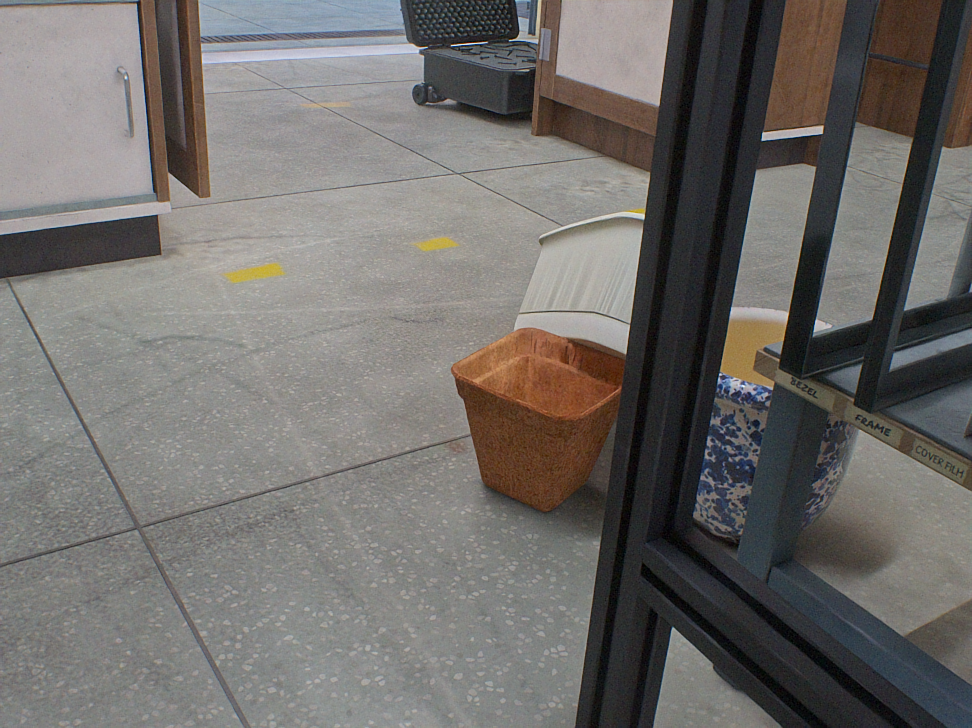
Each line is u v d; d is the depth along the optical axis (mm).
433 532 945
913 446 567
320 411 1140
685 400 564
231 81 2783
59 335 1276
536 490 969
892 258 540
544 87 2327
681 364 535
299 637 806
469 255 1630
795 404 670
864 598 893
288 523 944
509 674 783
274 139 2230
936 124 502
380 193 1908
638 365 557
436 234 1713
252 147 2158
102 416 1101
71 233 1461
